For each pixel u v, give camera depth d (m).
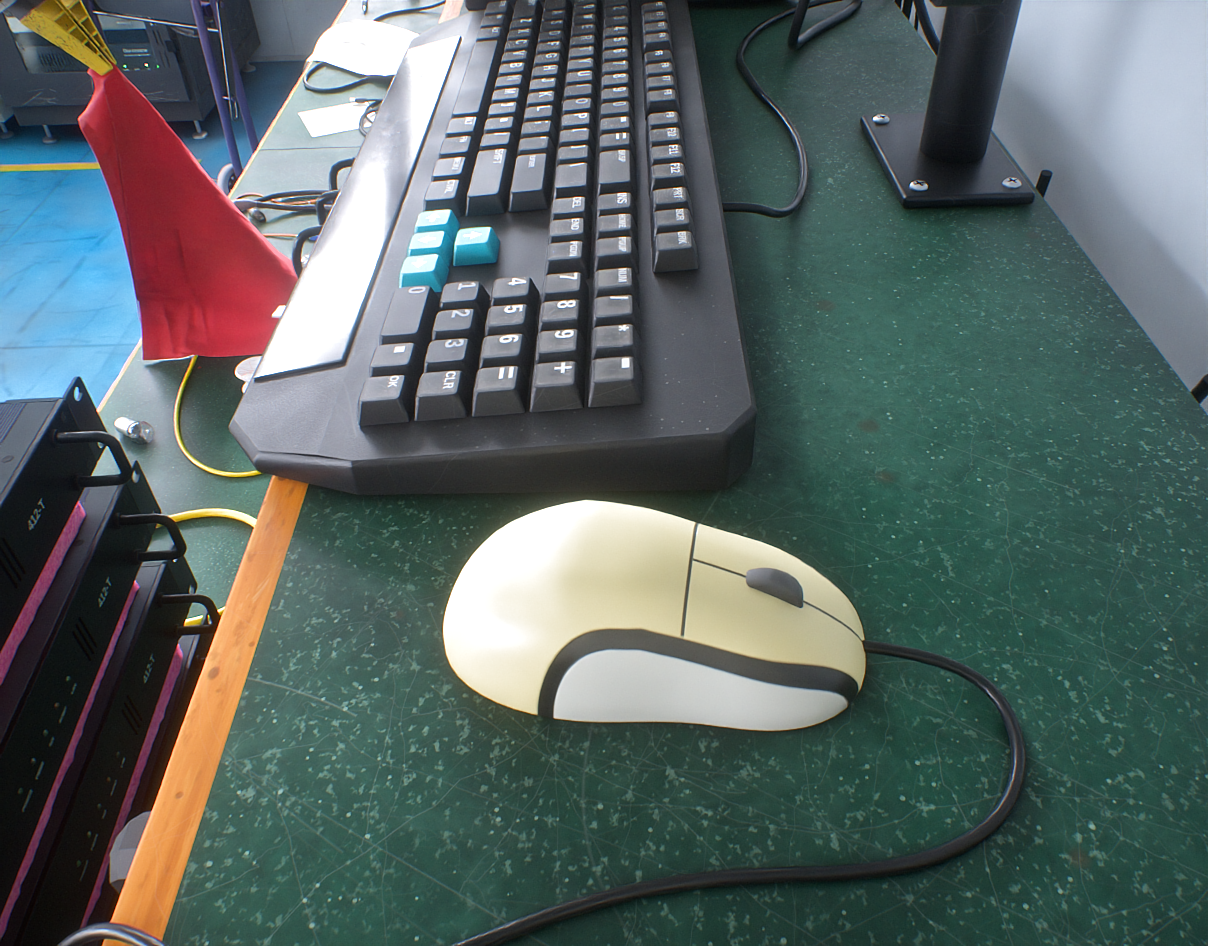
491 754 0.246
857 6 0.672
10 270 2.620
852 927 0.212
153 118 0.932
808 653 0.243
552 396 0.312
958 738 0.246
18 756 0.426
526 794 0.238
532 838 0.229
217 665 0.270
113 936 0.210
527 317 0.345
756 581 0.247
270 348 0.367
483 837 0.230
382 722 0.254
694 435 0.299
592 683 0.242
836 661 0.247
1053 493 0.312
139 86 3.062
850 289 0.407
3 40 2.965
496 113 0.487
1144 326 0.461
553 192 0.419
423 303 0.357
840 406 0.348
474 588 0.256
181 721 0.592
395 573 0.293
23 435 0.471
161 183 0.959
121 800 0.515
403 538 0.304
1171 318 0.438
